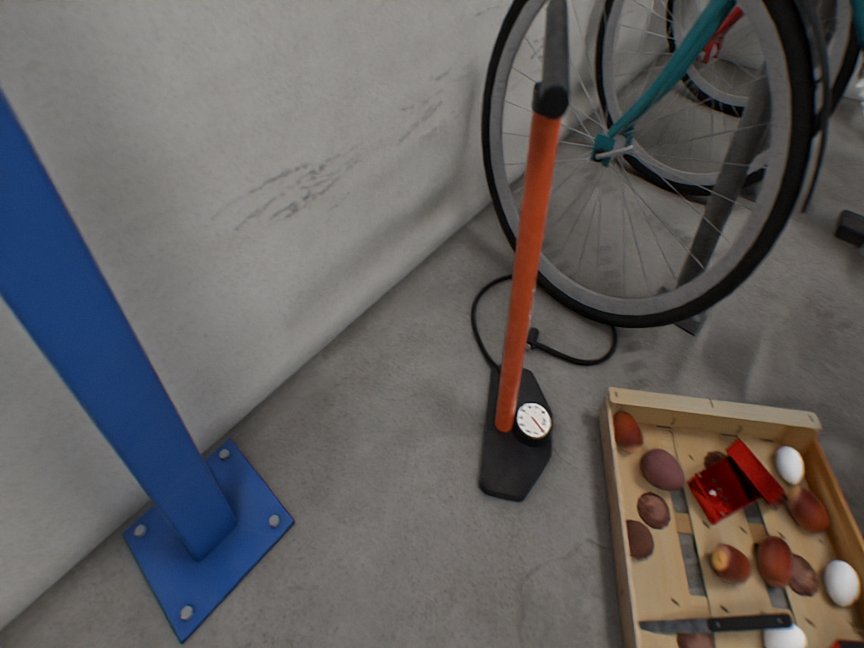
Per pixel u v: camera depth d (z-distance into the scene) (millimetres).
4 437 629
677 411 925
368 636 729
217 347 850
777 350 1086
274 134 772
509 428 931
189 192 698
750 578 776
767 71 749
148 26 576
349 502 862
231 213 767
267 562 796
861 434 951
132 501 833
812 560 794
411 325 1129
